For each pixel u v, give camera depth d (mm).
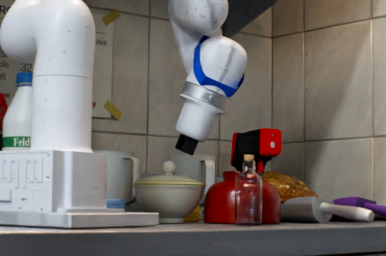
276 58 2068
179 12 1313
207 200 1332
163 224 1270
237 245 1110
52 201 1033
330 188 1904
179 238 1051
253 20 1904
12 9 1208
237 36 2014
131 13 1828
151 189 1292
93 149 1744
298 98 2002
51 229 981
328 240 1219
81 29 1114
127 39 1815
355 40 1876
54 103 1097
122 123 1793
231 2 1961
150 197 1295
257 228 1138
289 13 2043
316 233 1204
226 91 1312
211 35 1387
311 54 1978
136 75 1823
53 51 1102
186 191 1295
